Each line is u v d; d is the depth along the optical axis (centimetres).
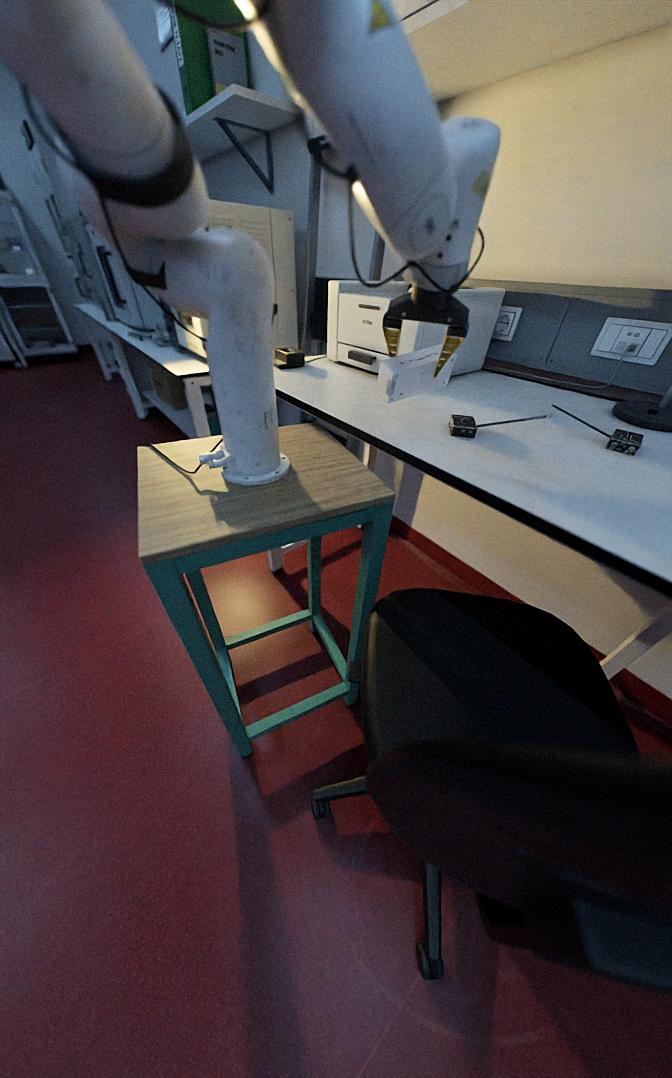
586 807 14.0
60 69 22.5
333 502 50.5
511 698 53.6
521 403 76.5
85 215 34.4
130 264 39.4
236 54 127.8
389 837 83.8
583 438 61.2
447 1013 64.2
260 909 73.8
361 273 132.7
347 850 81.7
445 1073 59.4
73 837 81.9
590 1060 60.9
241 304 38.4
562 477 49.1
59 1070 58.5
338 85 24.2
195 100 130.7
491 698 53.5
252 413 47.4
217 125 136.7
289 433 70.6
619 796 13.3
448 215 31.8
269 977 66.8
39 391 346.4
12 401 320.5
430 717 51.0
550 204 81.5
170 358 163.4
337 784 84.0
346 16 22.3
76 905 73.4
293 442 67.1
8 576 147.2
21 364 416.3
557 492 45.7
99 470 222.7
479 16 59.7
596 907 24.5
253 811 86.9
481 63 73.2
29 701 106.5
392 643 60.9
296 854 80.9
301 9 21.9
